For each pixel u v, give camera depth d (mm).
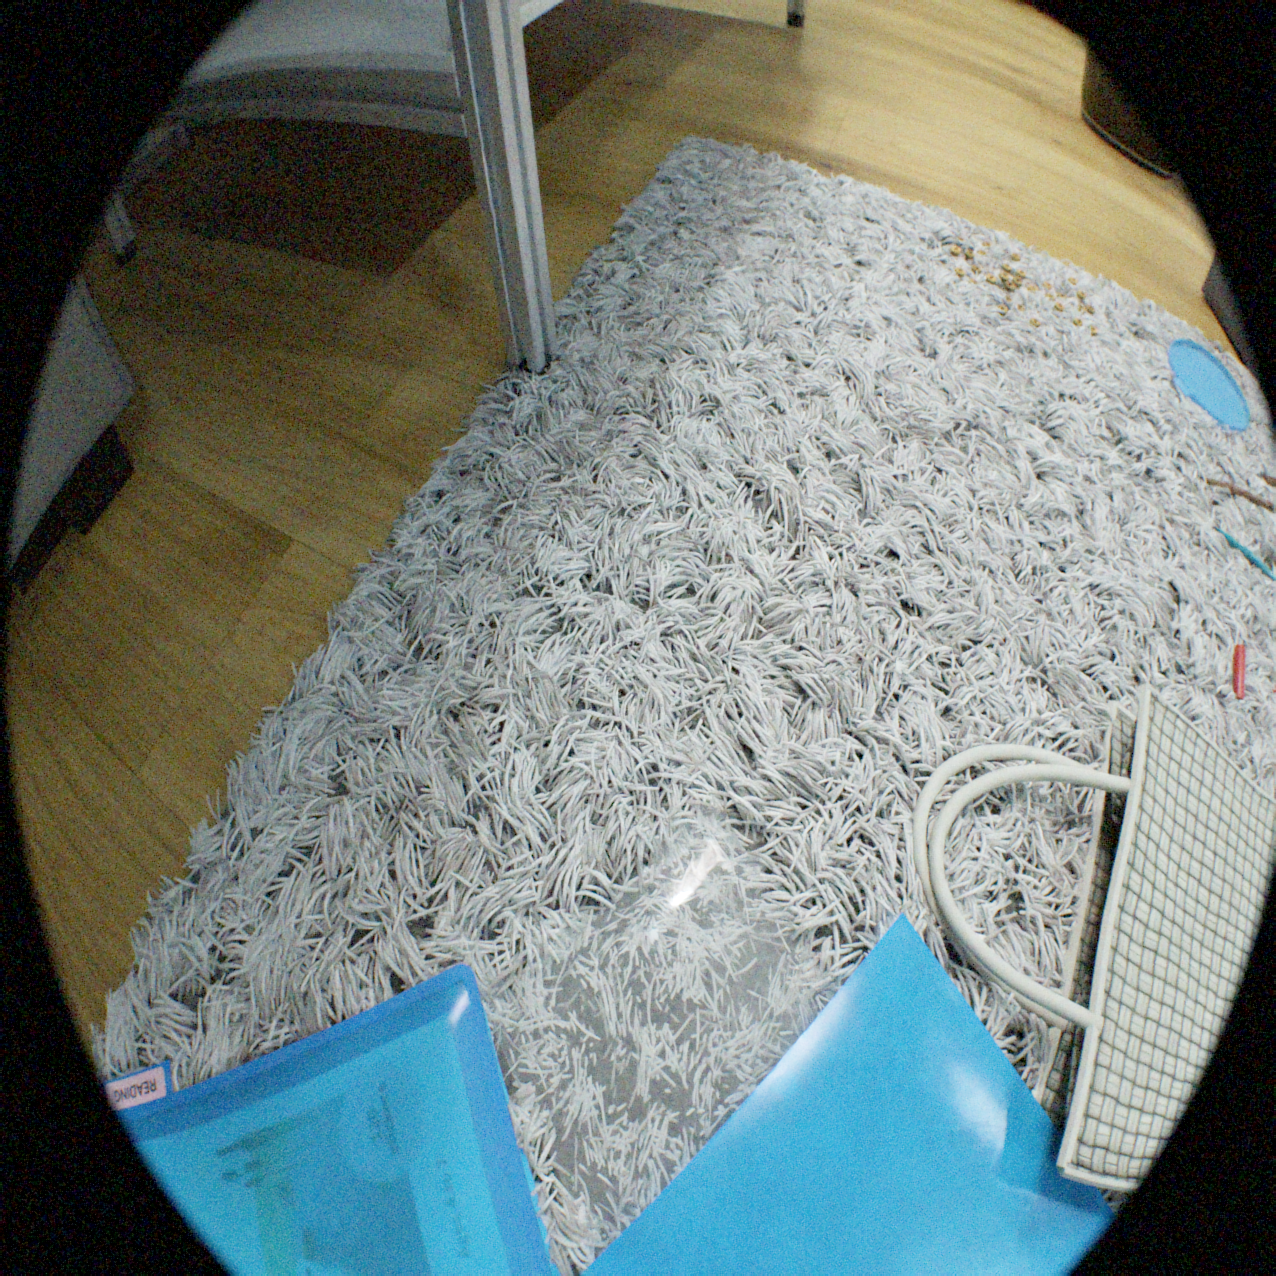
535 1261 250
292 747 368
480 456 479
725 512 449
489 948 317
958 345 549
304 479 495
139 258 702
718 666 402
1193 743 327
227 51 427
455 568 432
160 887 341
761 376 527
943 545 441
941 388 527
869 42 1006
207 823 361
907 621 412
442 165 754
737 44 969
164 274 671
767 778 364
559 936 324
